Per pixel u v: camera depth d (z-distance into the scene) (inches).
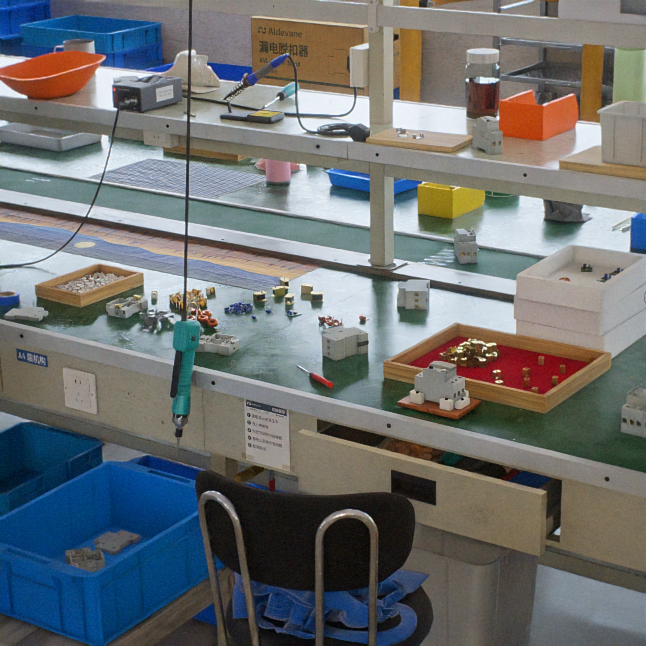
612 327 121.58
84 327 131.12
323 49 276.03
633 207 128.11
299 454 115.07
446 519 109.10
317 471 114.54
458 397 112.29
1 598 112.43
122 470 122.54
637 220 148.89
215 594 99.81
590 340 120.86
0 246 154.07
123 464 122.97
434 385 112.26
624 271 122.23
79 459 166.44
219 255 149.85
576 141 132.24
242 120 142.05
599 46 241.63
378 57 137.91
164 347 126.24
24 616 111.57
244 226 159.36
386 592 104.64
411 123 140.02
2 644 109.39
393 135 133.38
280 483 158.19
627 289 122.45
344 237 155.01
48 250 152.50
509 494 105.53
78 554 118.78
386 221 142.59
